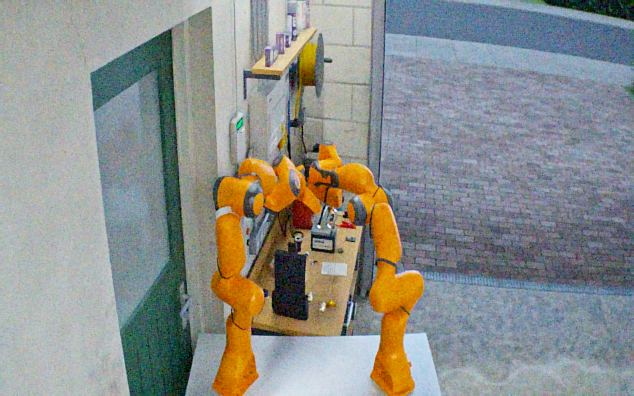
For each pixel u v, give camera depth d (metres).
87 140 1.324
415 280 2.053
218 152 2.282
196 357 2.330
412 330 3.735
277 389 2.148
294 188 2.327
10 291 1.047
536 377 3.119
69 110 1.238
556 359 3.220
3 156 1.014
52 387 1.199
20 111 1.060
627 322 3.354
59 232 1.223
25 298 1.099
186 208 2.341
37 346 1.142
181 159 2.279
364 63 3.735
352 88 3.816
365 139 3.884
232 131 2.406
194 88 2.221
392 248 2.073
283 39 2.661
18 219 1.070
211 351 2.363
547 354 3.283
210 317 2.525
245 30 2.535
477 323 3.706
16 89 1.042
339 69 3.808
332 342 2.380
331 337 2.410
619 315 3.449
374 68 3.614
